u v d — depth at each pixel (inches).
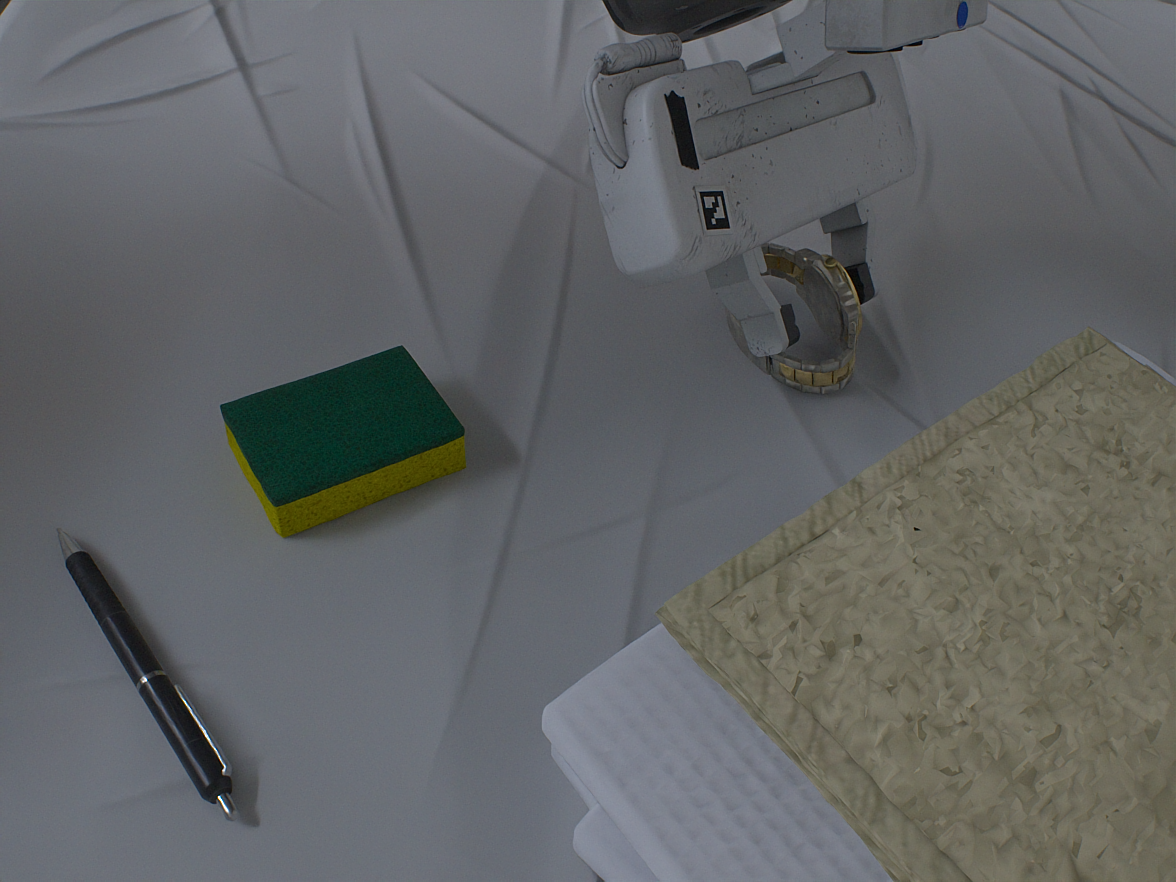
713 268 18.55
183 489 17.50
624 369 20.10
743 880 12.26
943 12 16.84
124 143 24.00
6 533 16.68
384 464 17.00
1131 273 23.12
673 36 17.71
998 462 15.38
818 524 14.41
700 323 21.13
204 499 17.39
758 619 13.42
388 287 21.28
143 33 27.20
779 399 19.80
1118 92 28.53
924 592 13.83
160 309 20.41
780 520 17.85
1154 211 24.77
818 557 14.07
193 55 26.85
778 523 17.81
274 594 16.25
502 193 23.66
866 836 12.05
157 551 16.64
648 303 21.45
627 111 16.70
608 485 18.14
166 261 21.39
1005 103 27.74
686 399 19.66
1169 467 15.50
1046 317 21.94
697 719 13.45
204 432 18.37
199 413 18.66
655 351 20.49
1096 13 31.60
